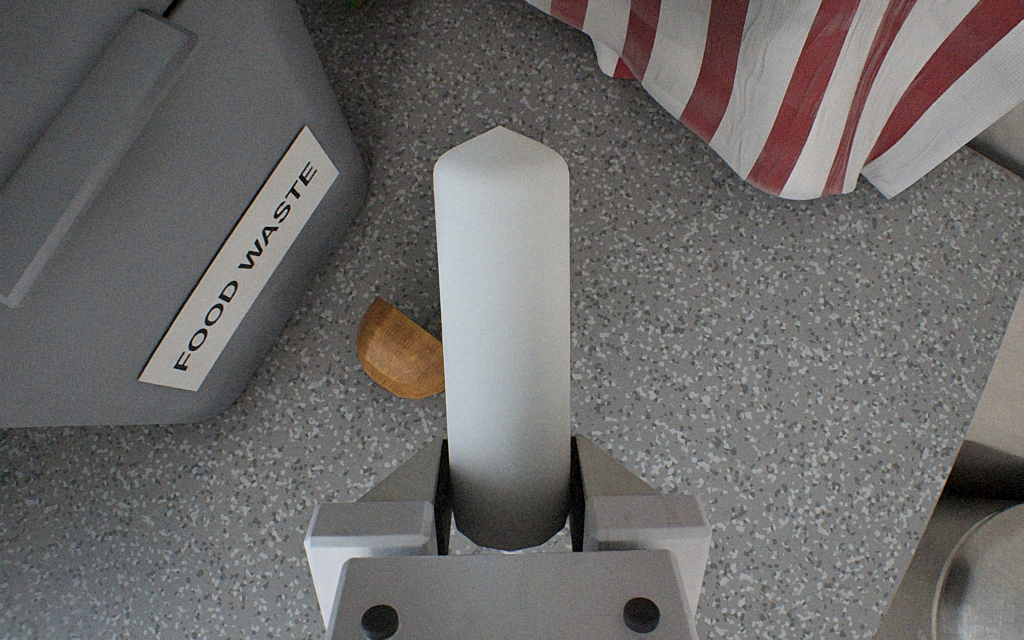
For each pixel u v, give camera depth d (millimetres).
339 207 343
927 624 750
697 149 375
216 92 212
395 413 349
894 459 336
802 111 282
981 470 918
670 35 311
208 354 293
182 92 197
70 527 341
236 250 272
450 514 165
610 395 348
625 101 383
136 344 241
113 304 217
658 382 348
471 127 383
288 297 343
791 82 270
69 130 154
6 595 335
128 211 201
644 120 380
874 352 348
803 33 247
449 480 163
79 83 157
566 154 377
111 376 235
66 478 347
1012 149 371
